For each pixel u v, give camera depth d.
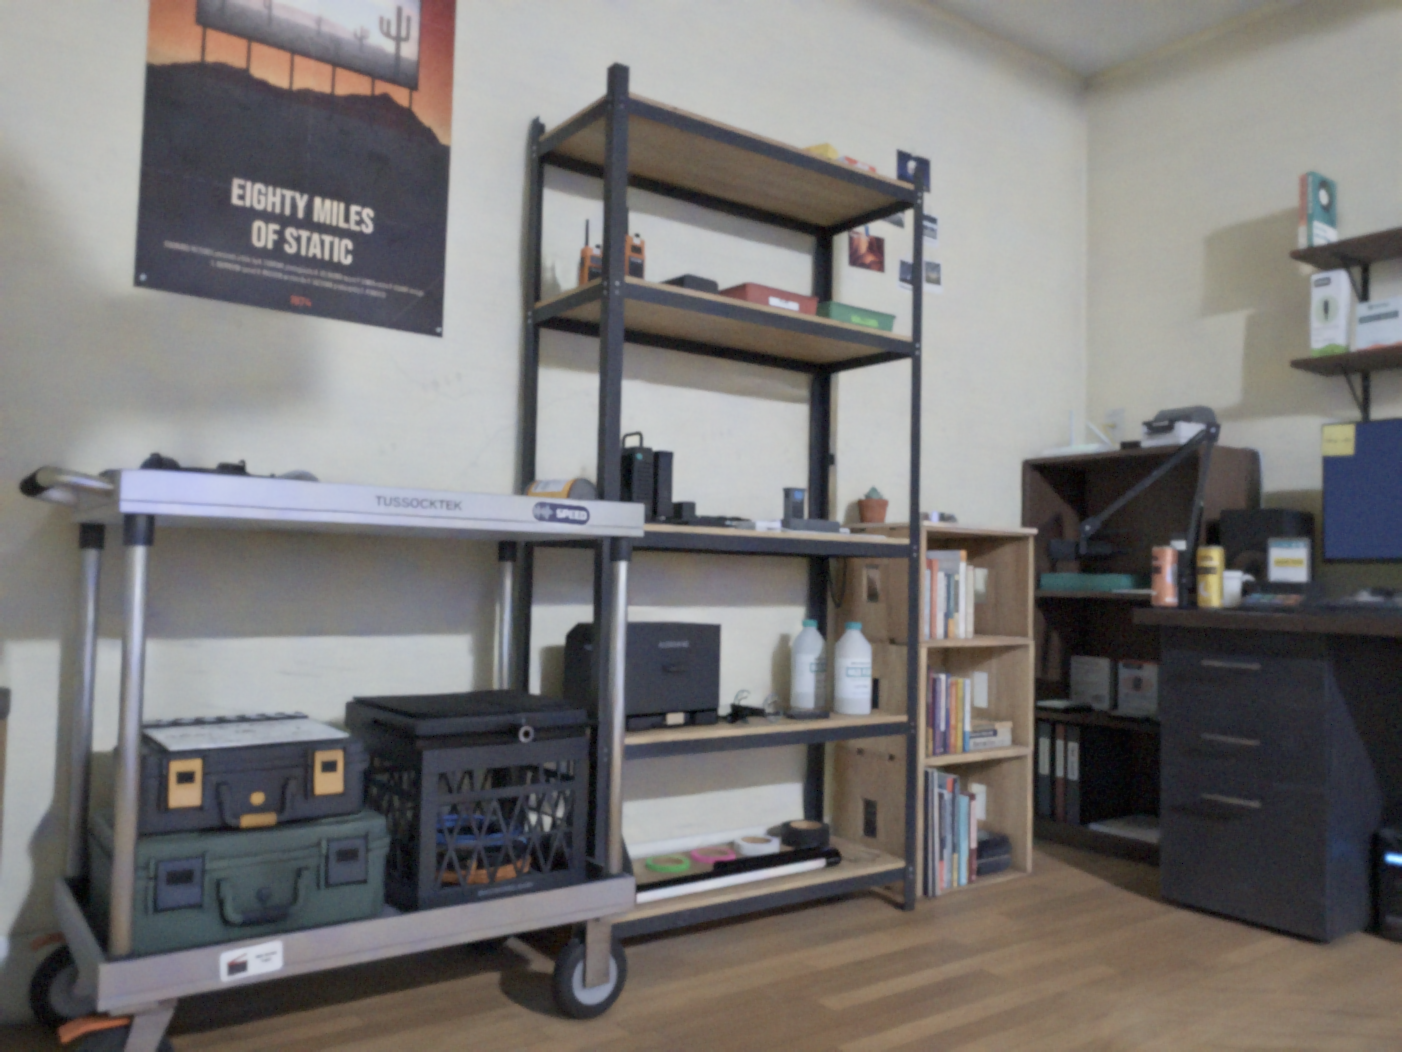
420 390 2.348
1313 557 2.710
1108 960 2.325
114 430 2.002
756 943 2.385
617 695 1.978
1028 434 3.562
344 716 2.237
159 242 2.052
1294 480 3.159
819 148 2.774
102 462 1.990
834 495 3.051
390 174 2.317
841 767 2.973
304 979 2.117
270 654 2.154
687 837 2.720
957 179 3.385
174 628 2.053
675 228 2.752
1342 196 3.086
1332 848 2.438
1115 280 3.658
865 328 2.607
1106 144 3.708
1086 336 3.739
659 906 2.237
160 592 2.041
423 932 1.737
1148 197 3.573
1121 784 3.459
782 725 2.430
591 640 2.338
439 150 2.383
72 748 1.887
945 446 3.325
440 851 1.995
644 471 2.358
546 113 2.544
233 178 2.132
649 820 2.667
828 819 2.993
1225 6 3.279
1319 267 3.061
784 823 2.812
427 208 2.365
